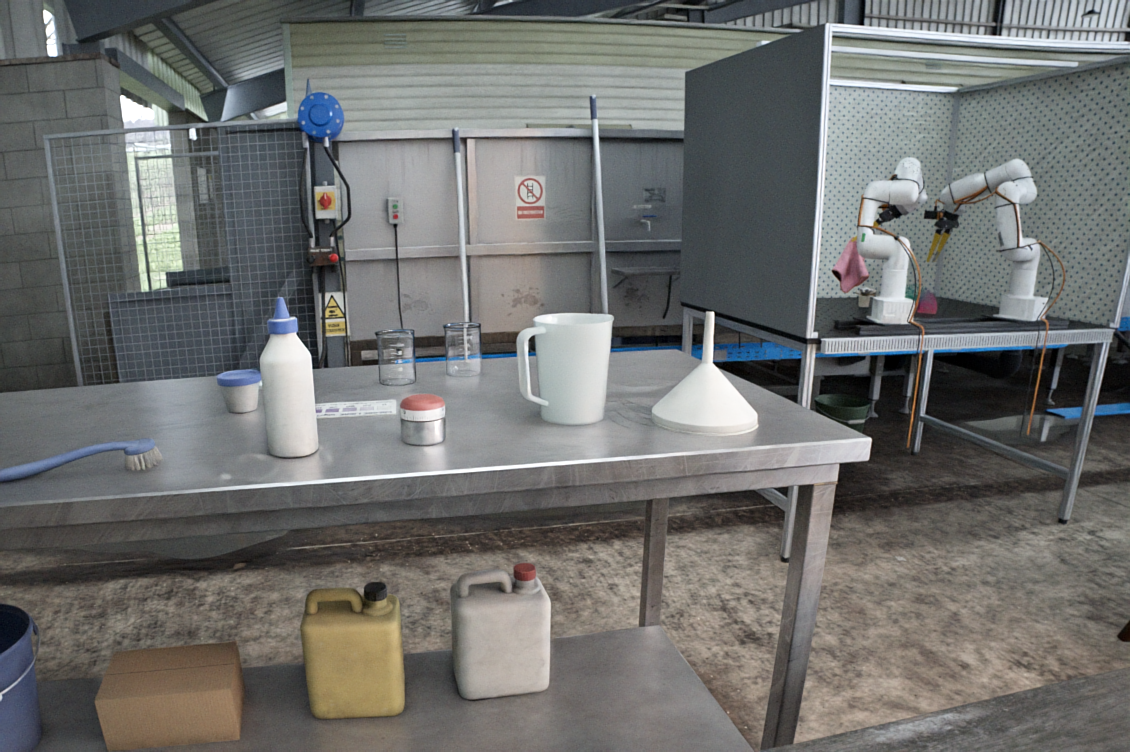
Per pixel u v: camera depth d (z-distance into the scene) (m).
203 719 1.446
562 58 6.762
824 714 1.855
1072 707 0.748
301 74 6.497
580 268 3.765
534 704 1.566
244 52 9.848
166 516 0.939
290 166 3.452
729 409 1.092
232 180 3.291
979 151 3.135
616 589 2.545
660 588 1.814
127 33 7.139
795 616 1.165
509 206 3.624
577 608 2.436
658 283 3.844
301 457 1.044
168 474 0.993
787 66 2.313
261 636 2.324
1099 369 2.647
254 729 1.505
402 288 3.673
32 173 5.325
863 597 2.403
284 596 2.566
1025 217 2.941
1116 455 3.613
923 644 2.119
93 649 2.252
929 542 2.762
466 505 1.024
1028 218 2.927
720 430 1.081
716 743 1.417
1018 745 0.700
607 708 1.542
